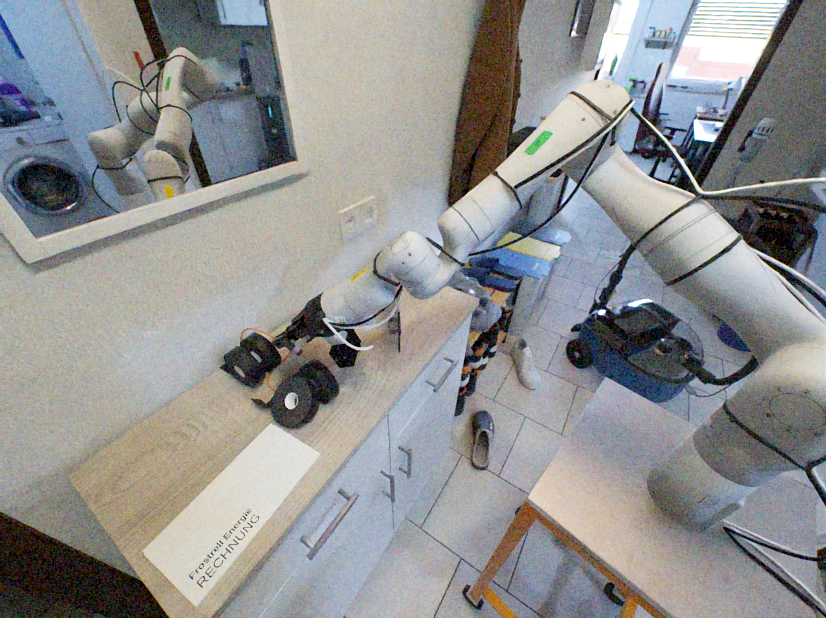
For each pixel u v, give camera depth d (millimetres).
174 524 469
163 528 470
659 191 428
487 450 1458
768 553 491
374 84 783
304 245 787
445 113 1086
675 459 506
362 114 787
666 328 1543
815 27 2094
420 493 1333
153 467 535
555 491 555
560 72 1968
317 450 567
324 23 622
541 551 1190
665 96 5121
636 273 2656
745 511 536
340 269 931
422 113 982
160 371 604
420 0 806
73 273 451
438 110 1046
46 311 441
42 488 510
